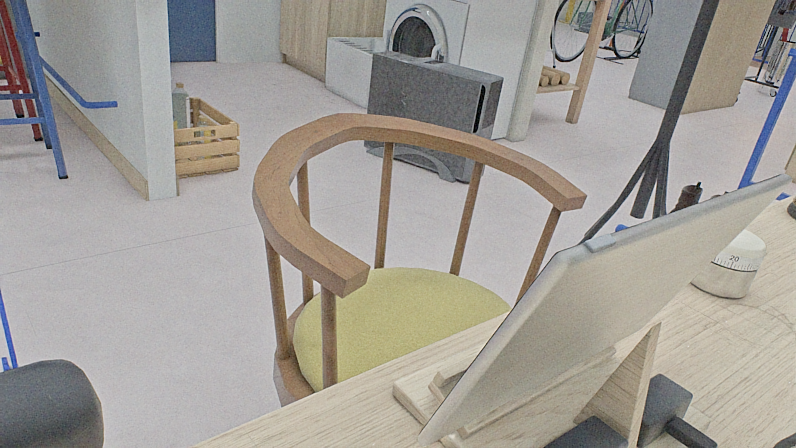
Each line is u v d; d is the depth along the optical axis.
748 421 0.465
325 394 0.429
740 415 0.470
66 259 1.855
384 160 1.150
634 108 4.644
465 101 2.675
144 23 1.986
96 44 2.375
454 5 2.956
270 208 0.799
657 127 4.220
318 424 0.404
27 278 1.745
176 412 1.375
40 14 3.013
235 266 1.941
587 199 2.858
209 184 2.458
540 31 3.225
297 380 0.950
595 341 0.426
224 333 1.639
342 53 3.763
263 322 1.702
